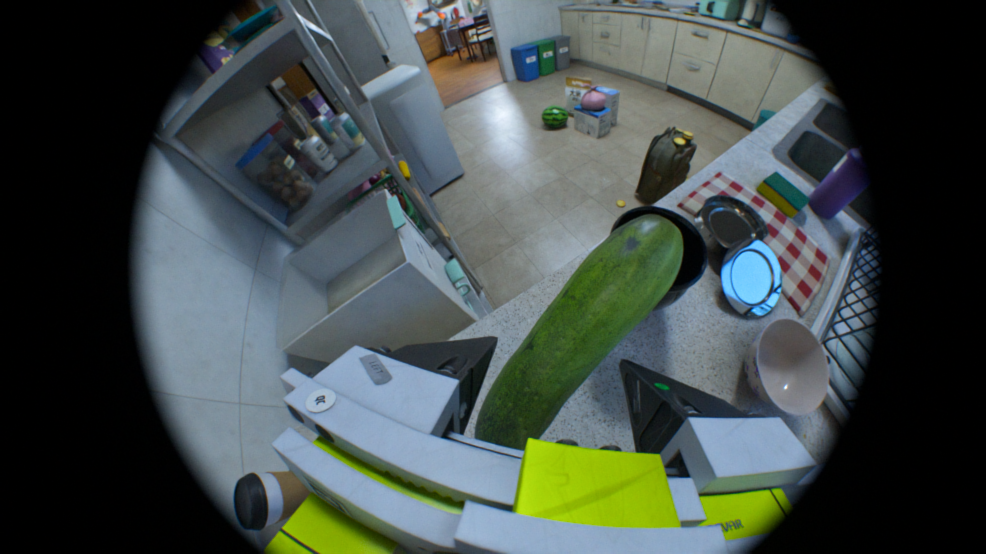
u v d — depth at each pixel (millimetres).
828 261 192
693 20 1191
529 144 1842
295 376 63
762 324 196
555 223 1364
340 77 1412
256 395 251
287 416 282
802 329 144
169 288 181
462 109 2573
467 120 2359
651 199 1232
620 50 2028
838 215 214
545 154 1725
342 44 1237
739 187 289
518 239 1364
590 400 214
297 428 254
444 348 95
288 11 208
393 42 1826
